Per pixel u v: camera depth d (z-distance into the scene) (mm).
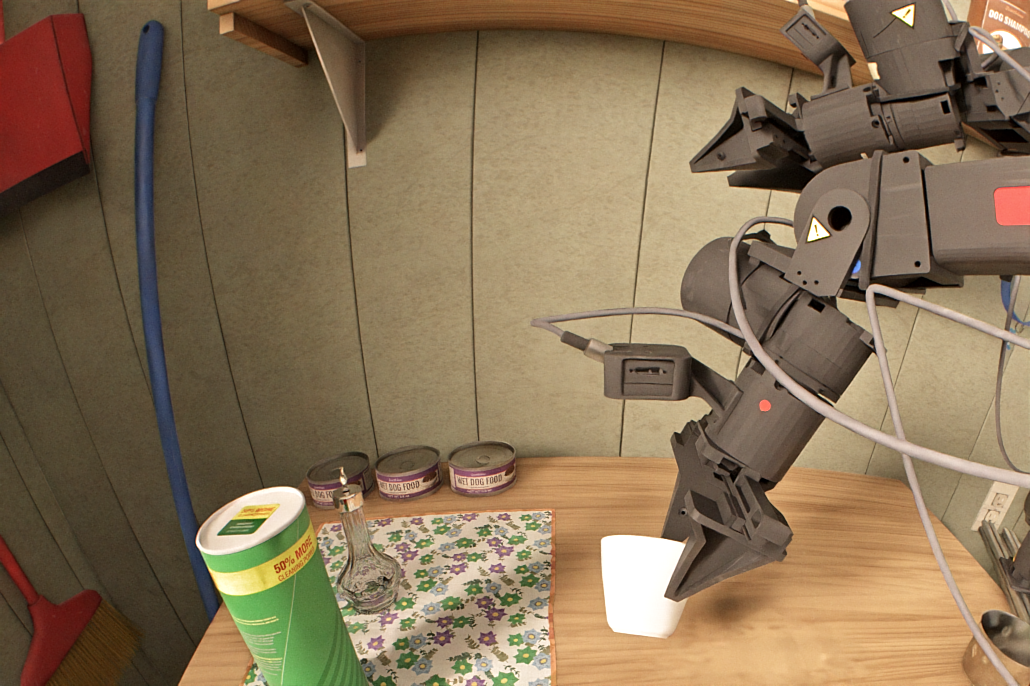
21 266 254
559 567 508
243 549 209
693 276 255
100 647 627
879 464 788
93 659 601
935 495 844
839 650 474
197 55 189
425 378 585
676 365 247
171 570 682
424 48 276
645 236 496
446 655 414
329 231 408
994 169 127
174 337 429
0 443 369
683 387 257
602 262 515
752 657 452
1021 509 884
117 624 660
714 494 367
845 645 480
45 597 511
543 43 299
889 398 205
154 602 715
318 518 538
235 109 257
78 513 542
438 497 583
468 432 657
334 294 469
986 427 742
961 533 918
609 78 341
